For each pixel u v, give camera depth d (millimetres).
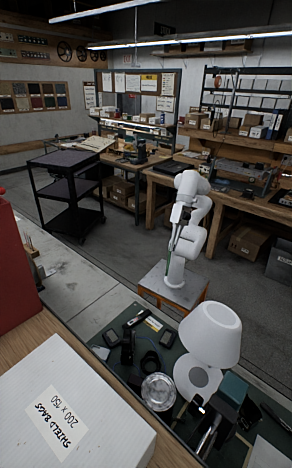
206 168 2921
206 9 4487
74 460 299
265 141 2595
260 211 2258
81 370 391
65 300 1194
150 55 5573
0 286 477
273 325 2147
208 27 4581
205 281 1472
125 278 2609
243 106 3054
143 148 3159
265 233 3024
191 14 4684
